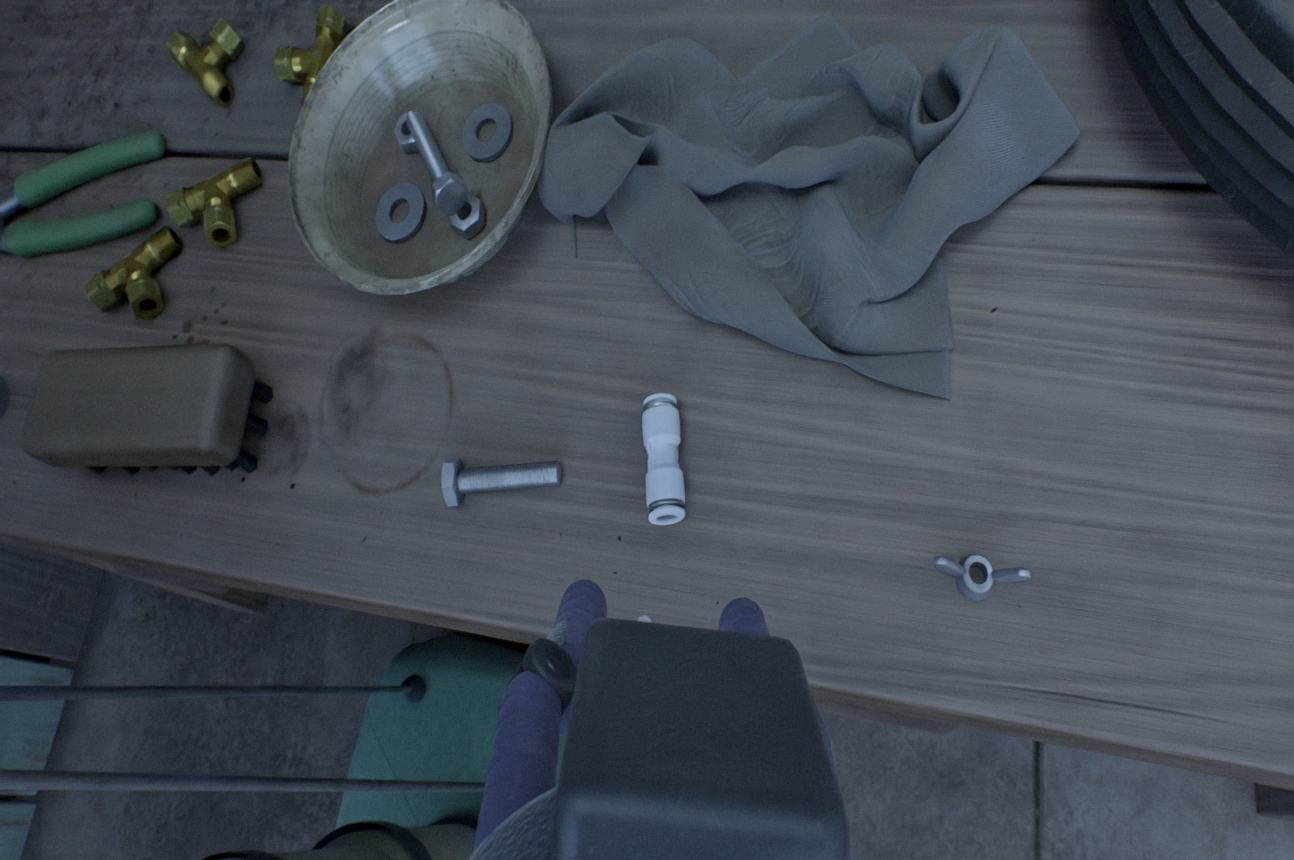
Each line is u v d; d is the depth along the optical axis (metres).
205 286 0.462
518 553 0.375
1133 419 0.336
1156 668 0.308
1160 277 0.350
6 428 0.462
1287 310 0.336
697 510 0.363
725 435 0.371
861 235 0.374
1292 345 0.331
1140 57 0.321
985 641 0.323
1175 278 0.349
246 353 0.442
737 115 0.406
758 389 0.374
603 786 0.081
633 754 0.086
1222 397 0.331
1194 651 0.307
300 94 0.491
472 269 0.416
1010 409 0.347
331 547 0.396
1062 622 0.319
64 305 0.481
